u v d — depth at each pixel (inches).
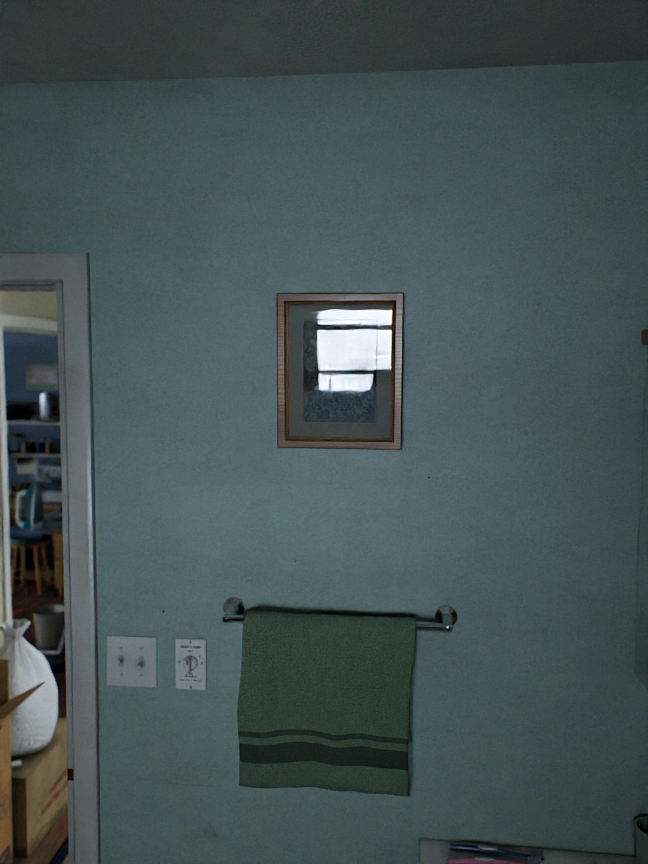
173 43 52.07
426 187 57.06
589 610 58.57
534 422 57.74
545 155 55.94
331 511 60.07
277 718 58.46
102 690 63.55
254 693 58.27
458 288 57.46
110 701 63.56
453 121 56.43
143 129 58.98
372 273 58.06
